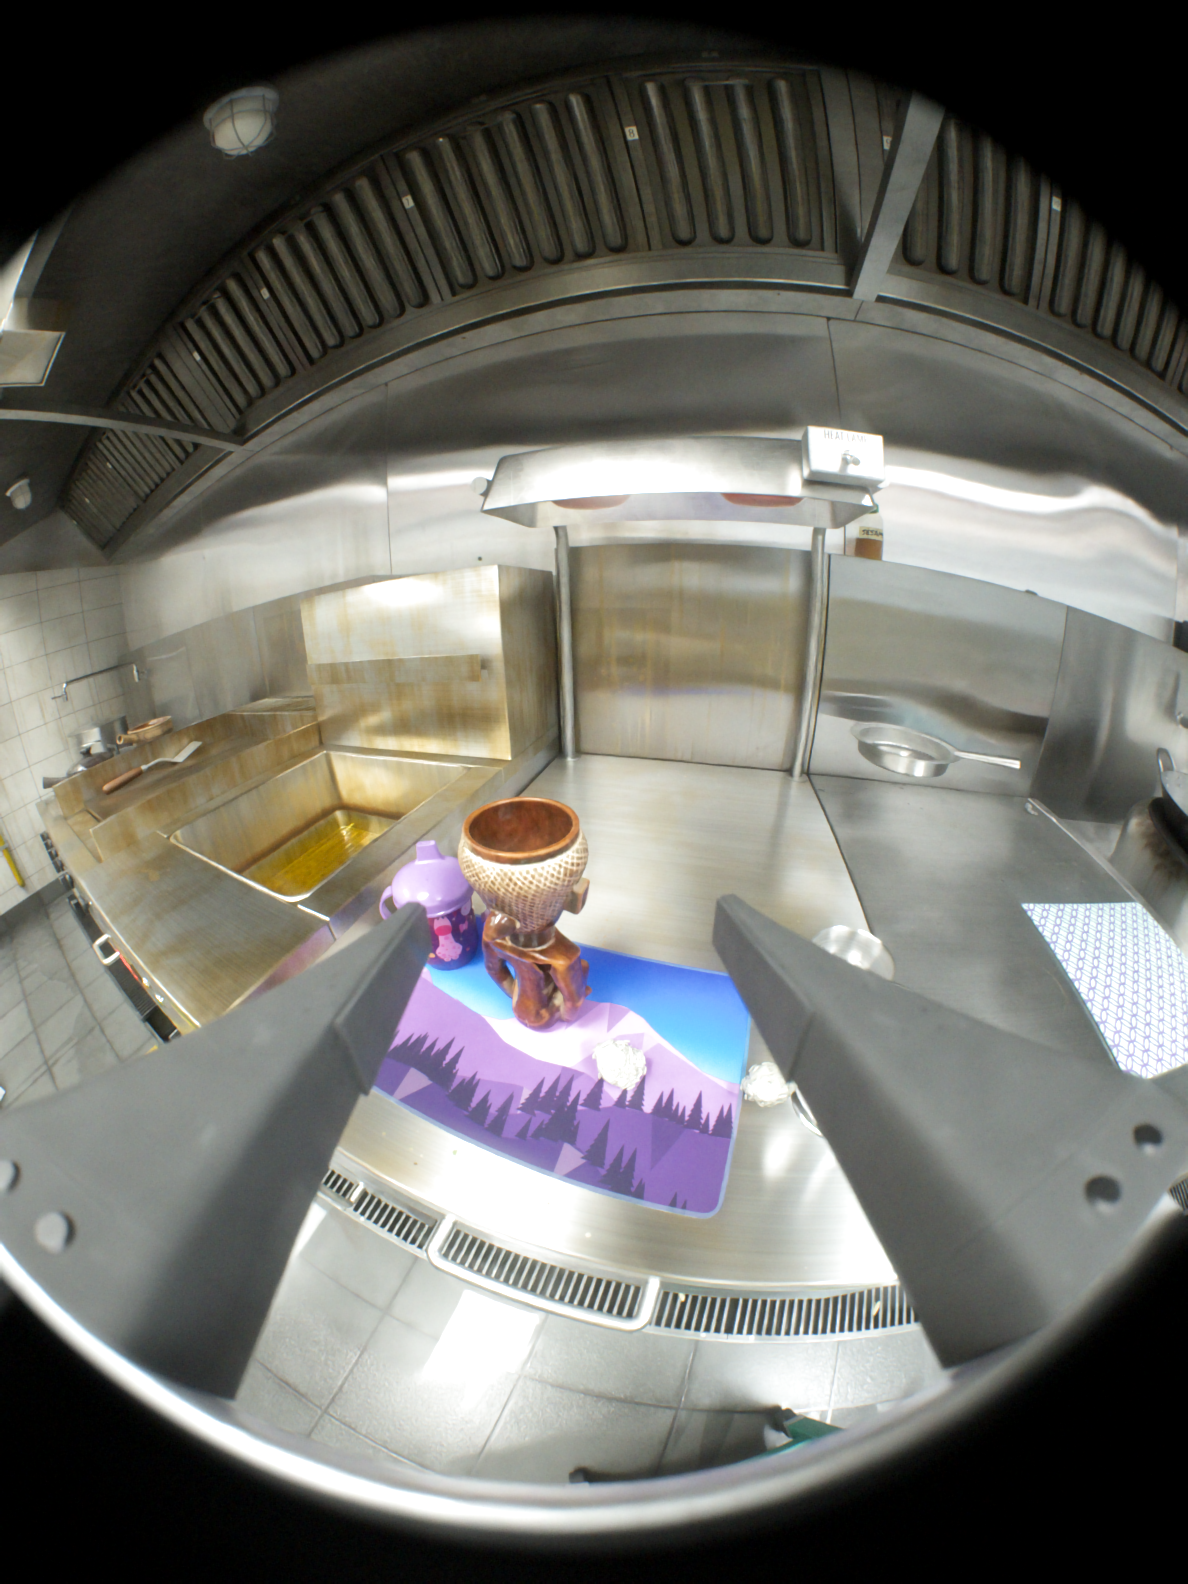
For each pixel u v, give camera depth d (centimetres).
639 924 45.8
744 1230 16.2
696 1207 18.1
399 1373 24.1
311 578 115.4
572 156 26.6
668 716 87.8
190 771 82.1
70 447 64.1
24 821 117.3
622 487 39.9
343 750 83.7
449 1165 21.5
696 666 82.0
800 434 65.3
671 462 37.9
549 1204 19.3
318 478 100.8
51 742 134.6
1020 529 53.7
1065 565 51.0
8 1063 43.8
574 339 68.8
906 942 37.6
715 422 69.9
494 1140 23.4
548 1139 23.6
